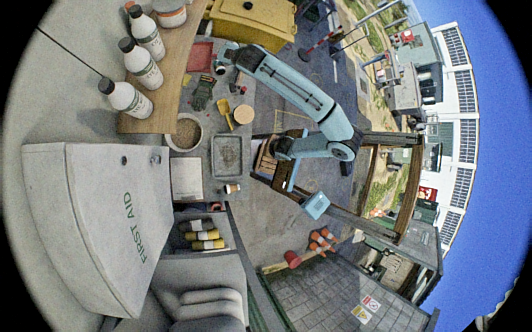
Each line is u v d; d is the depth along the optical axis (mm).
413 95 2925
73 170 66
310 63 2052
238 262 471
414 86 2806
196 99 719
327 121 306
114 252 119
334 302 1514
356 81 2737
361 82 2857
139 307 119
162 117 330
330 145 375
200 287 408
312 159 2311
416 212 4903
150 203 299
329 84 2306
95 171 106
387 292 1396
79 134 124
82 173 81
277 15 692
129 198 198
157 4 168
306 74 2043
